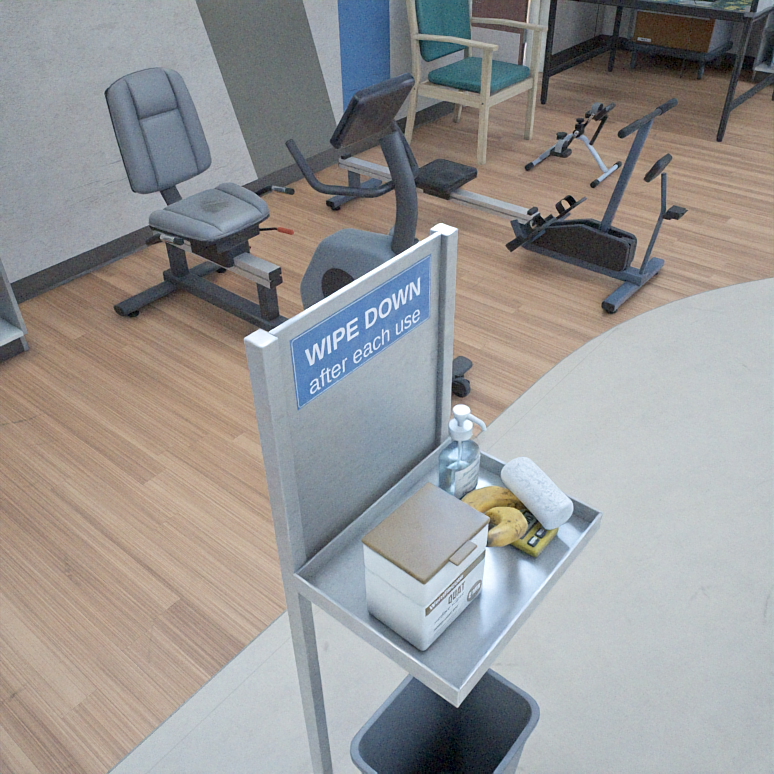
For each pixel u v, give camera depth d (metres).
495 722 1.491
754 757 1.739
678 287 3.419
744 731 1.787
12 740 1.805
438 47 4.622
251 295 3.435
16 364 3.040
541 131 5.074
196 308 3.355
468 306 3.324
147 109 2.858
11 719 1.847
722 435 2.619
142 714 1.850
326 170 4.602
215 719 1.836
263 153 4.212
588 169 4.535
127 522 2.352
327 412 0.950
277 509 0.955
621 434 2.633
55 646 2.006
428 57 4.574
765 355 2.989
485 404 2.780
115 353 3.088
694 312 3.249
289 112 4.246
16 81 3.055
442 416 1.181
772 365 2.936
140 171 2.885
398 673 1.924
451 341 1.111
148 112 2.867
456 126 5.185
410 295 0.995
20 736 1.812
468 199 3.704
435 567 0.876
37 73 3.107
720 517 2.321
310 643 1.127
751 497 2.384
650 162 4.604
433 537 0.912
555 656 1.954
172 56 3.552
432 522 0.931
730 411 2.721
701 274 3.508
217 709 1.857
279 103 4.165
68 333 3.213
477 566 0.967
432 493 0.970
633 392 2.819
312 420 0.931
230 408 2.790
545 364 2.970
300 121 4.336
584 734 1.789
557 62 6.326
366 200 4.240
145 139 2.890
